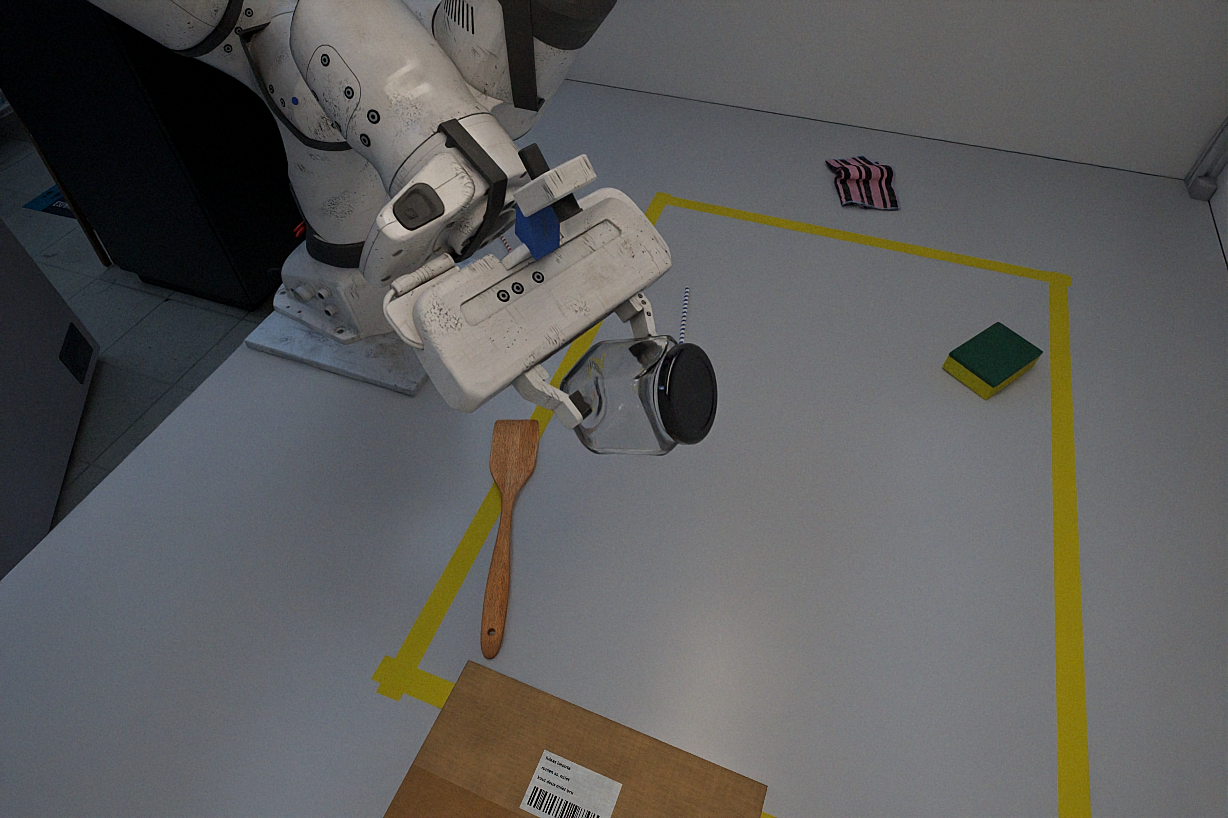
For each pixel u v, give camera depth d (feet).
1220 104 3.714
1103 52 3.736
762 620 2.359
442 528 2.607
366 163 2.688
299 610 2.406
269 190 7.049
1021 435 2.849
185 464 2.816
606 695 2.208
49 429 5.952
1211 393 2.980
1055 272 3.508
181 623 2.382
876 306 3.365
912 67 4.114
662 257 1.686
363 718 2.173
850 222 3.806
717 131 4.455
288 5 2.435
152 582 2.482
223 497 2.711
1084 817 1.972
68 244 8.355
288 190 7.288
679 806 1.992
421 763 2.074
